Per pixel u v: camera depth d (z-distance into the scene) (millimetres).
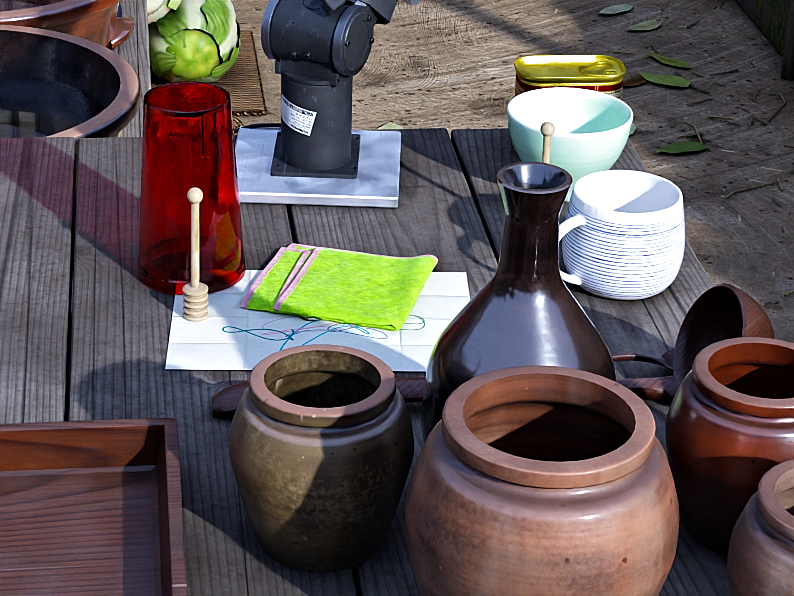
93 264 1687
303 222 1773
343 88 1811
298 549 1289
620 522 1114
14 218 1762
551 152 1773
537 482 1104
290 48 1795
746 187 3351
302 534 1278
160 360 1546
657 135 3538
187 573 1300
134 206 1791
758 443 1275
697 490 1310
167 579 1244
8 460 1379
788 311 2959
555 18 4063
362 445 1255
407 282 1647
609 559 1114
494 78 3758
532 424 1237
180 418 1471
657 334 1607
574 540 1106
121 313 1612
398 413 1281
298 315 1611
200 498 1378
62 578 1275
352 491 1259
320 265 1676
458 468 1136
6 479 1375
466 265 1707
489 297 1305
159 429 1386
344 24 1767
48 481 1374
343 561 1300
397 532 1349
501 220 1788
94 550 1303
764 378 1373
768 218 3245
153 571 1285
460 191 1841
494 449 1119
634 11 4115
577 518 1105
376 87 3701
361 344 1576
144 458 1391
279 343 1573
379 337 1587
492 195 1835
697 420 1296
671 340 1599
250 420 1269
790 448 1276
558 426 1236
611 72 1893
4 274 1667
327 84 1800
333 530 1275
